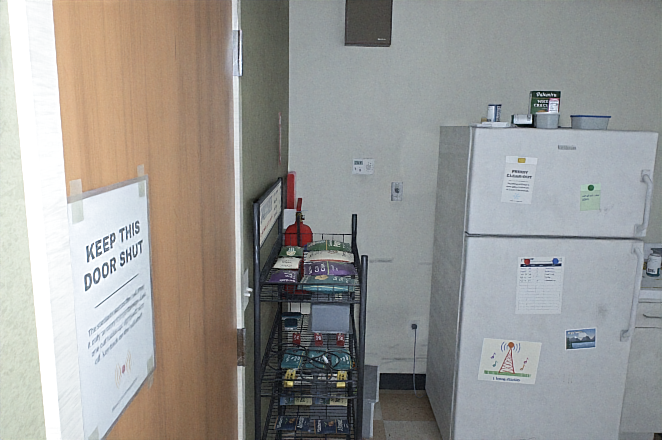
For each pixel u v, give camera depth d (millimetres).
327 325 2216
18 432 437
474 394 2505
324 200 3153
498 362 2475
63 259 480
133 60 671
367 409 2806
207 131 1076
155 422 786
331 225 3182
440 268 2936
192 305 985
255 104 1737
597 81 3031
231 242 1362
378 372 3071
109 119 602
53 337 466
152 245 757
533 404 2516
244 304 1558
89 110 552
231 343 1391
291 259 1987
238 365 1488
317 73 3017
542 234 2364
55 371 470
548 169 2308
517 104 3053
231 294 1377
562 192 2327
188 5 918
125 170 652
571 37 2985
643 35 2985
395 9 2954
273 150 2298
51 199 458
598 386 2500
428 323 3300
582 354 2470
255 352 1667
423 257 3221
